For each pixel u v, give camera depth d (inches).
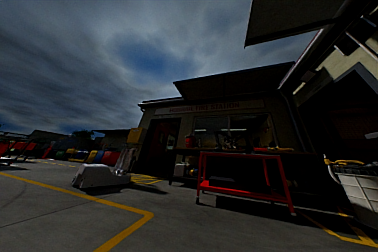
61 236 22.35
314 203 57.18
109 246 20.83
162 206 39.83
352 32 49.45
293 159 59.64
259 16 50.64
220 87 100.49
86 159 181.48
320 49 62.98
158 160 149.34
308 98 75.94
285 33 55.31
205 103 125.62
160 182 78.68
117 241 22.17
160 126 154.90
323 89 64.27
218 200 50.62
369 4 43.78
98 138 374.28
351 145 72.26
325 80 62.90
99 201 39.97
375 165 37.80
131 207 37.22
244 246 23.45
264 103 103.28
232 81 92.02
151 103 141.55
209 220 32.77
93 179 54.13
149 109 149.19
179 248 21.61
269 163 80.61
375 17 42.17
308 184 56.36
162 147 160.00
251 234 27.69
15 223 25.10
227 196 57.75
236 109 109.27
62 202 37.02
